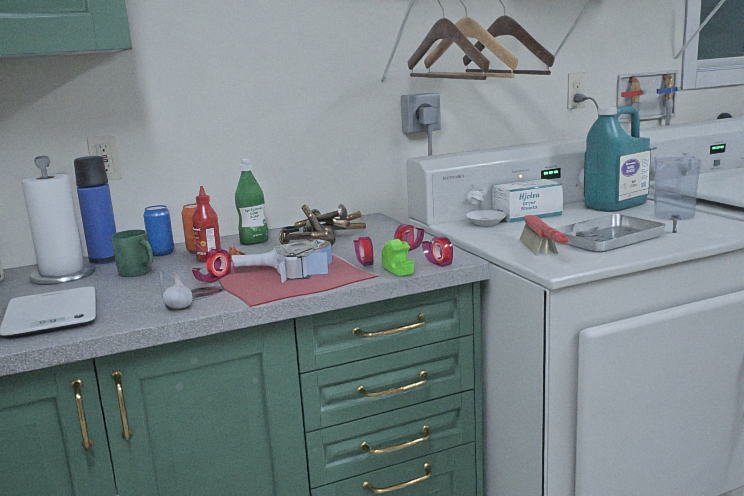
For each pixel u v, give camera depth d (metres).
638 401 1.584
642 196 2.017
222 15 1.846
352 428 1.606
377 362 1.592
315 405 1.555
